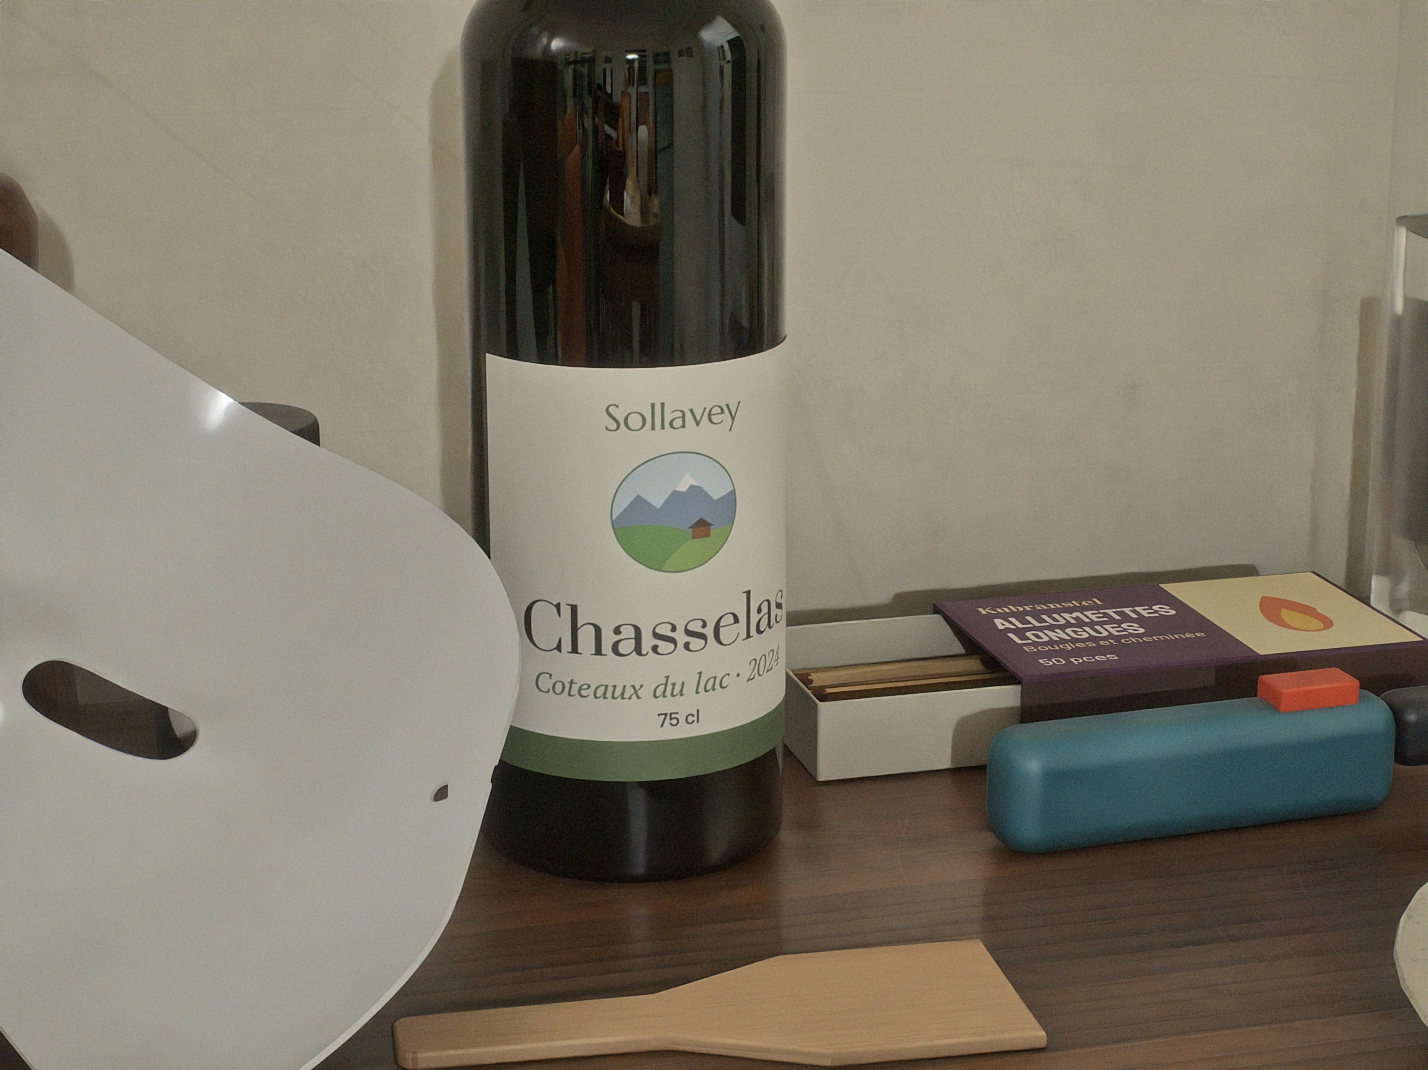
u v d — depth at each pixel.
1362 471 0.900
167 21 0.769
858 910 0.649
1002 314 0.855
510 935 0.636
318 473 0.626
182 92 0.775
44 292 0.609
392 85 0.789
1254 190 0.866
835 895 0.658
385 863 0.584
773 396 0.651
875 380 0.849
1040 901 0.654
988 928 0.640
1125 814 0.679
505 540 0.650
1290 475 0.894
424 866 0.578
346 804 0.594
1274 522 0.897
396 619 0.607
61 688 0.637
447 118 0.796
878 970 0.609
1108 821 0.678
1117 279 0.861
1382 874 0.669
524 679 0.655
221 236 0.788
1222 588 0.807
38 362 0.611
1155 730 0.681
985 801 0.715
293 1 0.776
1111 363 0.868
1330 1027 0.591
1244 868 0.673
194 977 0.576
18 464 0.610
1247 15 0.850
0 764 0.586
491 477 0.650
